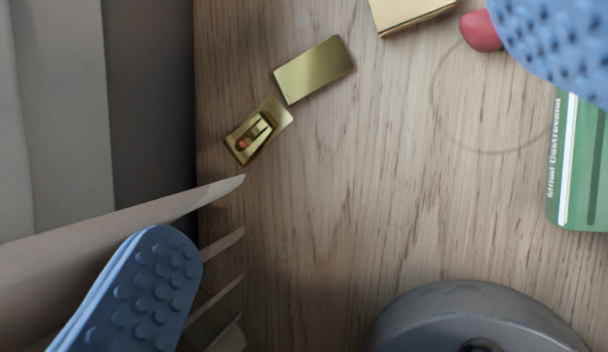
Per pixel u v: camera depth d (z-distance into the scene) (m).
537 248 0.205
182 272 0.074
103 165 0.188
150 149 0.236
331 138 0.232
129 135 0.217
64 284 0.136
